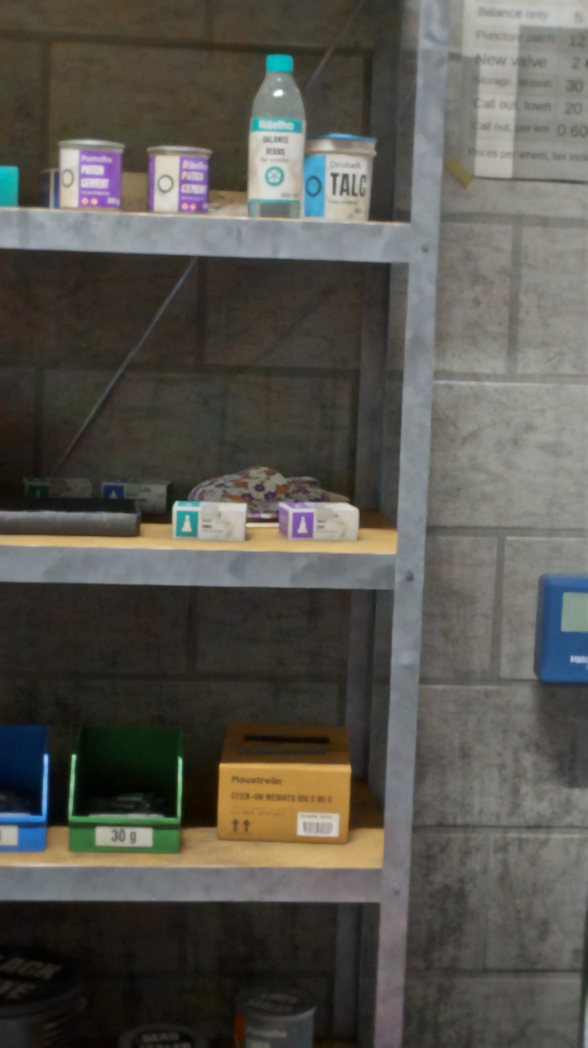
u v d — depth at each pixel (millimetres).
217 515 2386
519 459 2776
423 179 2284
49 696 2760
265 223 2276
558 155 2715
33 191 2661
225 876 2382
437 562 2786
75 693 2762
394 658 2362
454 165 2703
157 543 2349
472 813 2842
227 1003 2849
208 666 2775
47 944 2811
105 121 2656
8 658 2746
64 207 2328
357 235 2288
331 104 2681
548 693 2828
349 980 2853
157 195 2380
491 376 2756
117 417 2714
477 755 2831
